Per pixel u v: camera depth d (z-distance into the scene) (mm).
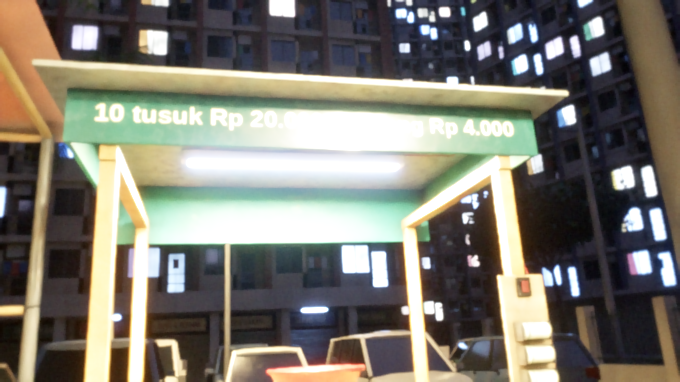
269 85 1122
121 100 1103
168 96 1126
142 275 1626
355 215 1865
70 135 1062
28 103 1539
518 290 1185
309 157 1507
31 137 1744
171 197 1744
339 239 1830
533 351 1127
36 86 1544
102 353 990
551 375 1121
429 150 1227
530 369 1149
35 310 1613
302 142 1165
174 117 1117
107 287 1021
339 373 1289
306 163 1506
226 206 1776
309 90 1153
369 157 1546
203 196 1768
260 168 1629
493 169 1293
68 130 1064
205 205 1761
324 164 1517
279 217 1805
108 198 1065
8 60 1374
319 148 1170
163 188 1746
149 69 1043
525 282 1189
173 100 1126
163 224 1717
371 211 1882
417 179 1823
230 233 1755
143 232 1659
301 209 1828
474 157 1565
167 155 1483
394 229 1882
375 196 1900
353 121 1204
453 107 1271
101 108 1089
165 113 1115
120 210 1699
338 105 1207
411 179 1820
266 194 1816
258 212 1794
